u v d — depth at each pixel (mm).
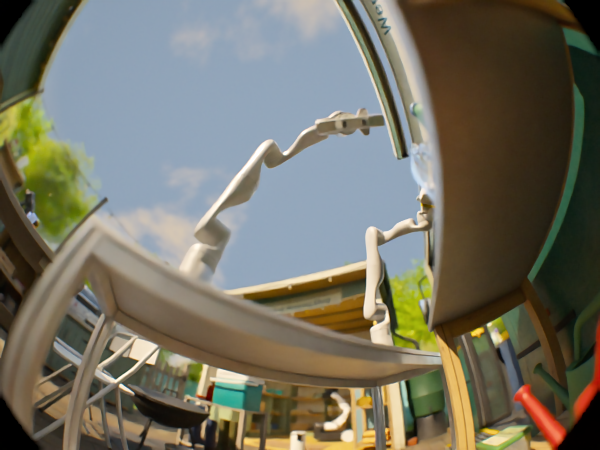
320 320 3845
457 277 370
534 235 288
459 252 320
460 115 178
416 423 1303
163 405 698
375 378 757
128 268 219
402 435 1104
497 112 163
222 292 297
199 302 263
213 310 269
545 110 129
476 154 205
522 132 167
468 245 308
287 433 2745
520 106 145
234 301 300
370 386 754
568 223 225
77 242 176
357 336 4169
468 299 442
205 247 514
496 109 161
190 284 271
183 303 246
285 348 312
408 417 3335
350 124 532
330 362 502
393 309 3351
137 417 1097
